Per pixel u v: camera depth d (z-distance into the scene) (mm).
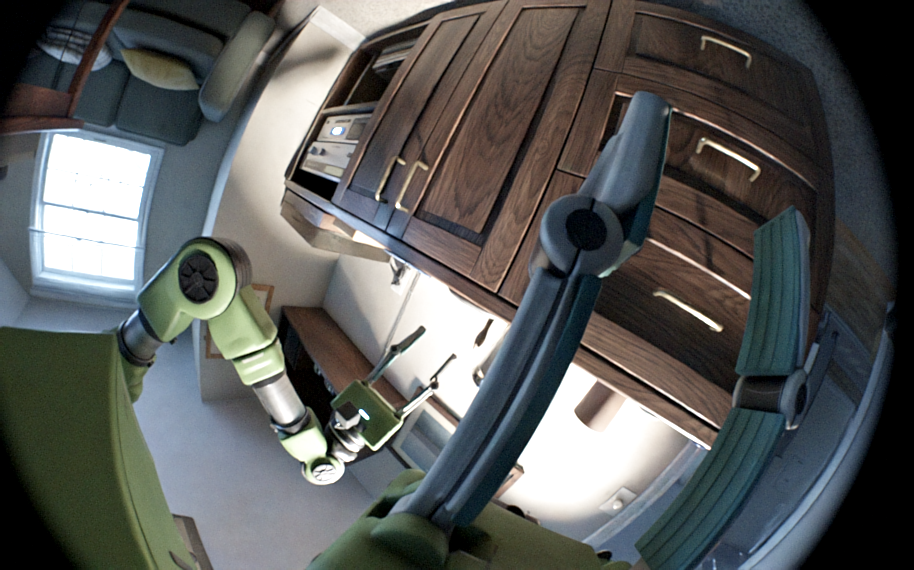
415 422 960
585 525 519
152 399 769
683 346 212
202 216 1366
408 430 976
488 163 391
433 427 909
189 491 538
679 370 206
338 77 895
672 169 229
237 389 1187
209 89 563
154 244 1129
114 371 110
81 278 639
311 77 815
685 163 214
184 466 625
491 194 383
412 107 517
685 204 216
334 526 810
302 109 871
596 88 285
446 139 444
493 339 830
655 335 236
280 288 1197
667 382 212
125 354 162
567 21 307
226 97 634
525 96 359
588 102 294
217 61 528
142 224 1001
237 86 651
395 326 1085
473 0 483
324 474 287
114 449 61
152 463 161
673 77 205
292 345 1207
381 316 1140
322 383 1297
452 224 425
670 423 198
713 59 149
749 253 158
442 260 420
